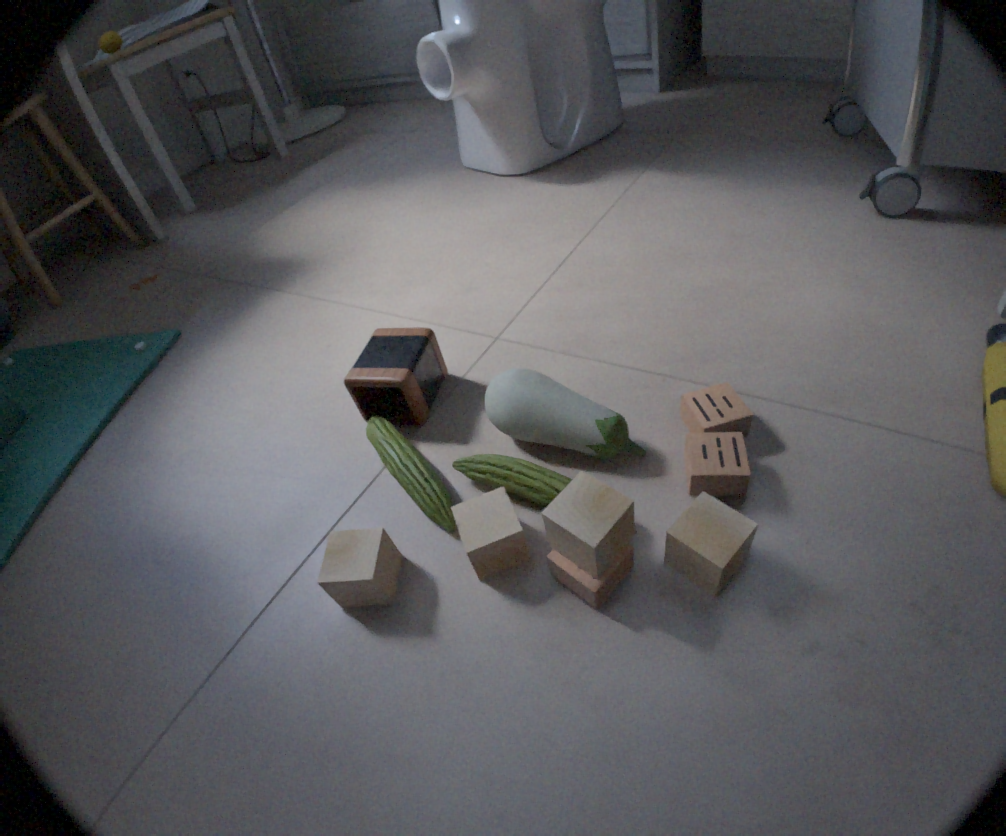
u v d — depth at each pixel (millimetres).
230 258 1077
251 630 463
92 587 526
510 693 391
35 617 507
